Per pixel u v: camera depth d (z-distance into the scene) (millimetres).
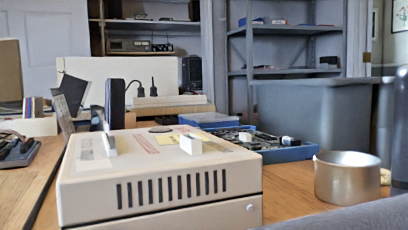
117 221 210
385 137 1200
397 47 4644
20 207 323
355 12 2561
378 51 4859
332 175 302
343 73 2665
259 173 246
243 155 246
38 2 2320
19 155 503
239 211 243
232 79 2857
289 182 374
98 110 727
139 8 3274
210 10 2712
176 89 1197
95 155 262
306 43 3047
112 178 206
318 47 3004
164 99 1068
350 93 1083
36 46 2345
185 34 3437
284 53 3008
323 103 1077
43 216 299
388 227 165
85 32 2443
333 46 2815
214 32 2759
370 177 293
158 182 217
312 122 1128
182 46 3460
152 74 1162
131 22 2834
